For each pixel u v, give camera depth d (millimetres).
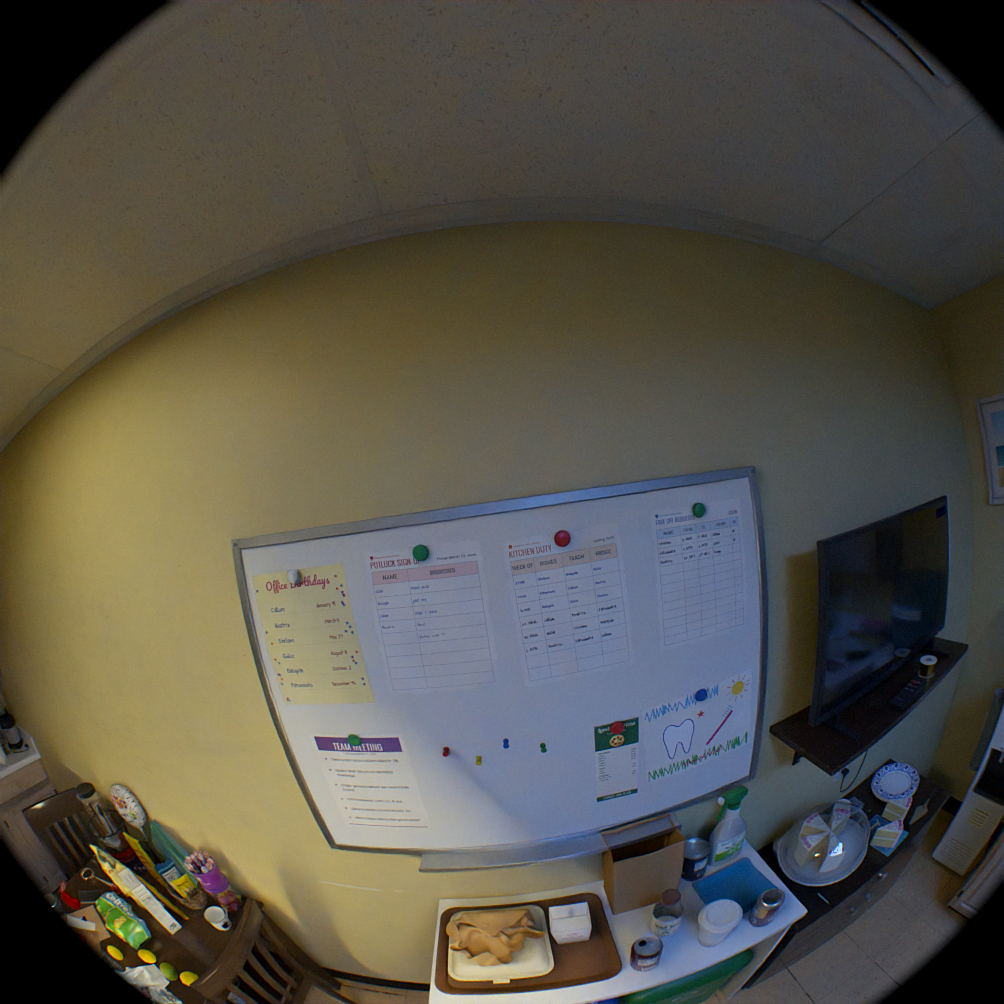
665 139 452
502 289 699
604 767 664
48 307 292
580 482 695
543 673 662
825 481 738
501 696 656
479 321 693
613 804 662
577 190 619
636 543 683
